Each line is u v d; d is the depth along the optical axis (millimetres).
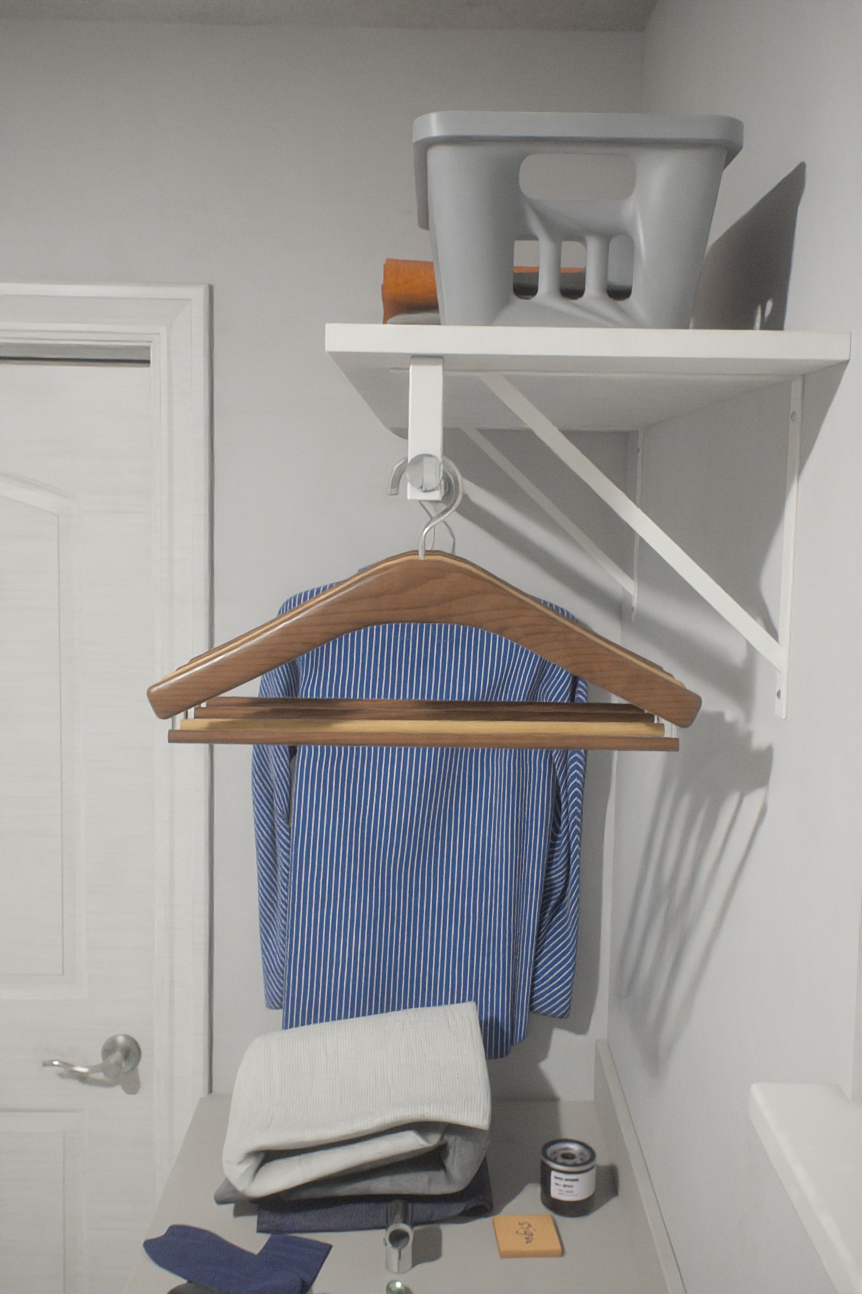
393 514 1891
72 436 1977
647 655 1666
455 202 963
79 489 1986
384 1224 1622
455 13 1757
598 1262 1571
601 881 1950
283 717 1112
